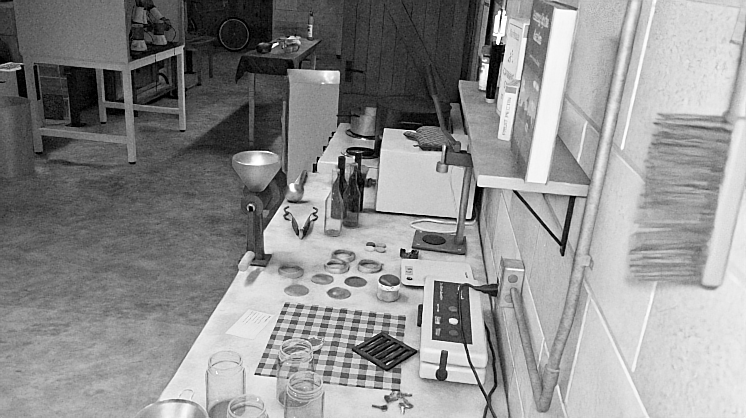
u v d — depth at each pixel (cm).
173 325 321.5
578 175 96.8
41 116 610.1
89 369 284.1
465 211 215.4
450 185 231.7
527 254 141.4
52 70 648.4
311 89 491.4
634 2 80.0
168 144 605.0
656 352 66.1
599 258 89.0
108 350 298.2
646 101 76.3
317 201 251.1
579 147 105.3
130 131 533.9
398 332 167.4
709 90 59.9
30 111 495.9
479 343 149.4
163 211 455.2
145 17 582.5
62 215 435.9
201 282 364.2
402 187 239.4
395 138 251.1
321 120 501.6
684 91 65.6
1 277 352.9
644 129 76.0
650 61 76.3
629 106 82.4
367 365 152.8
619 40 82.7
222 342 157.5
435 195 239.8
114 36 505.4
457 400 143.3
